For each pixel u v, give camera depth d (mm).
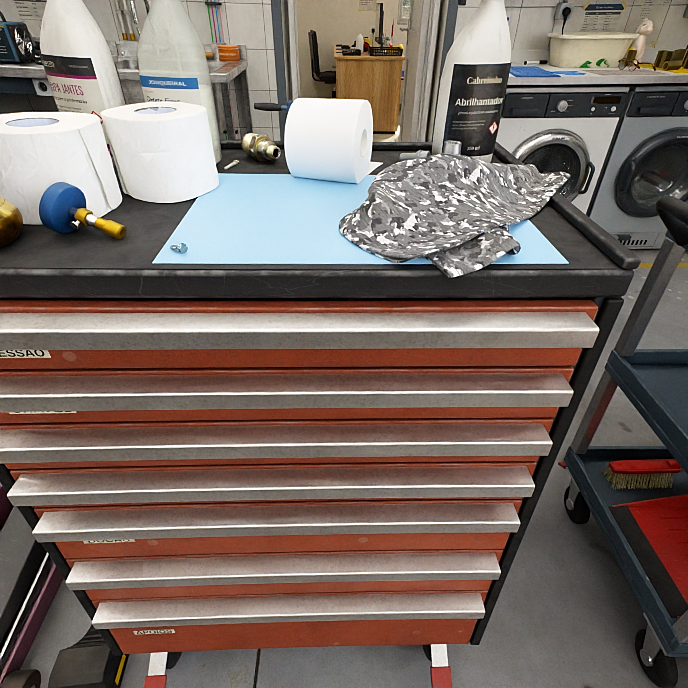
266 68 2678
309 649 1040
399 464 582
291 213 543
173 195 559
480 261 434
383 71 4882
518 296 450
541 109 2293
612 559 1221
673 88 2265
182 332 418
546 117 2329
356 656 1030
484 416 534
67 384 472
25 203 488
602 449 1218
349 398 471
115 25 2553
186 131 538
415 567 687
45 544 678
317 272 430
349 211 551
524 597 1138
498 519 614
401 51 4834
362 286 438
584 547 1246
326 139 592
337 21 5852
